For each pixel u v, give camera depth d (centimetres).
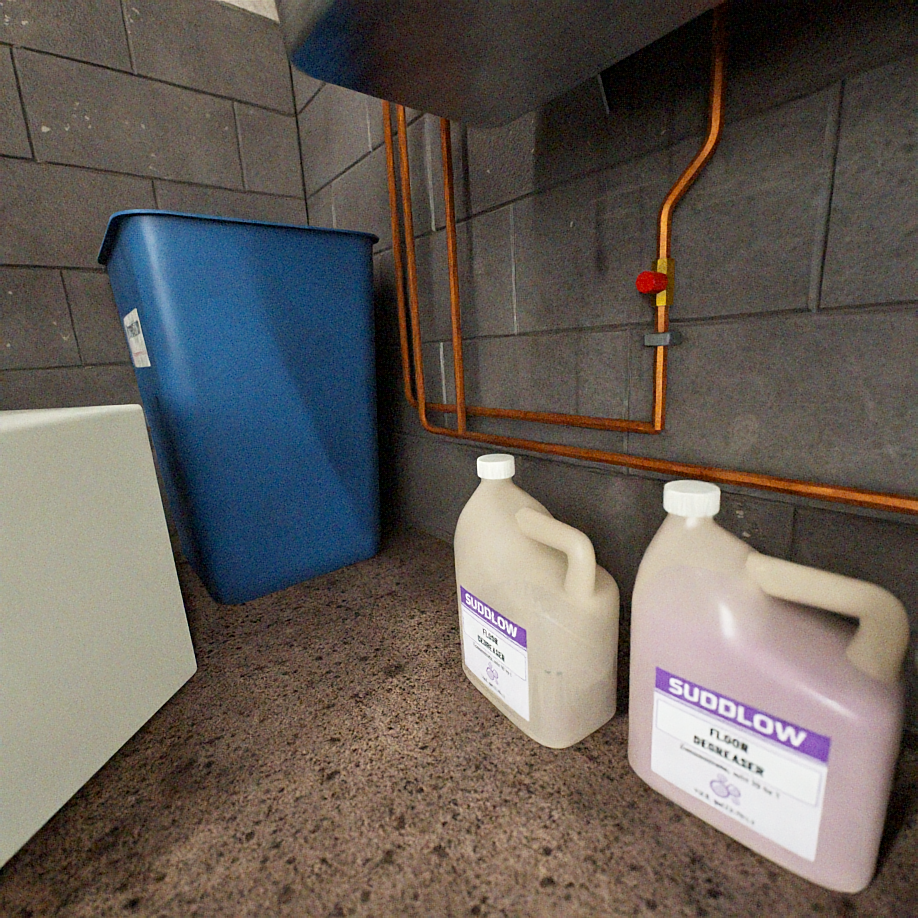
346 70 42.0
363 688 59.6
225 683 61.9
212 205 112.3
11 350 93.9
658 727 41.6
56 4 91.1
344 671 63.1
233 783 46.9
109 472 50.4
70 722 45.2
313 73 42.1
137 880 38.5
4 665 39.7
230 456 76.2
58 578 44.5
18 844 40.2
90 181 98.0
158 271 66.1
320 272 80.3
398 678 61.1
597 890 36.0
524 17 36.7
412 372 101.4
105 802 45.7
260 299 74.9
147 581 55.0
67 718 44.9
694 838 39.3
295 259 77.2
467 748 49.6
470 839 40.3
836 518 47.5
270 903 36.3
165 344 69.0
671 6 36.6
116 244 74.0
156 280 66.4
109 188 100.0
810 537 49.4
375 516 97.1
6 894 37.6
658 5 36.4
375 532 97.7
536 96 48.6
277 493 82.4
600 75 55.5
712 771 38.7
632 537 66.4
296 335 79.6
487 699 56.5
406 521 115.4
